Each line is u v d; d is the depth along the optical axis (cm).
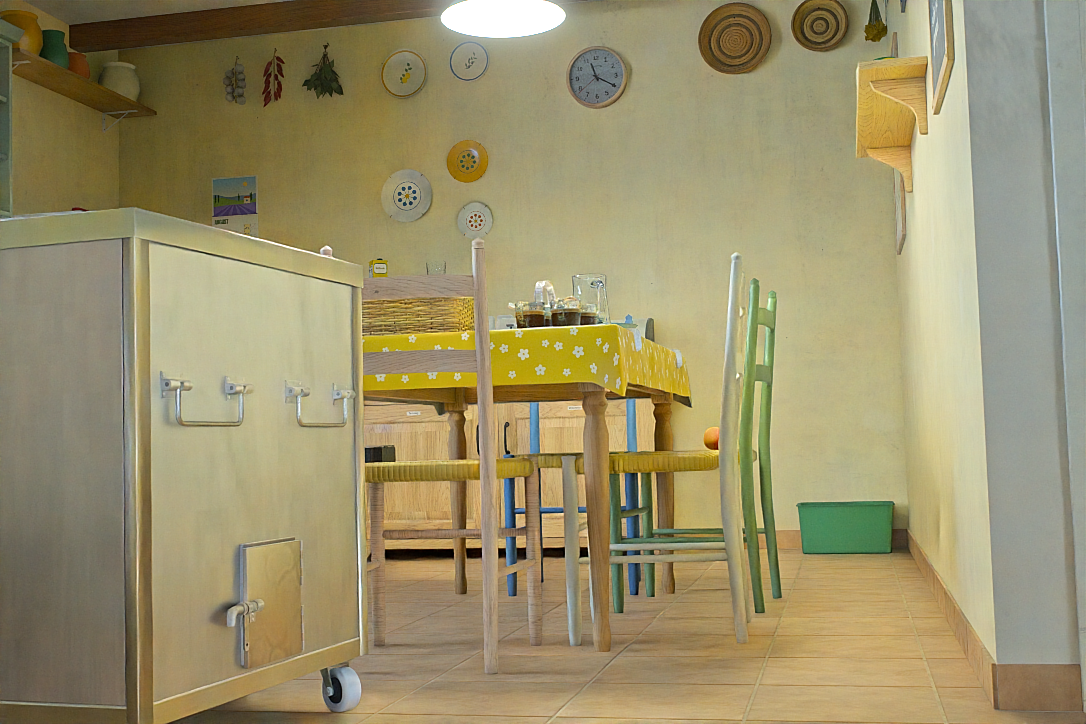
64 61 586.2
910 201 441.5
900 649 298.0
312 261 237.8
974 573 265.4
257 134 644.6
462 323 330.8
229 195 645.6
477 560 562.4
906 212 470.8
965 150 245.7
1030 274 232.8
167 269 197.3
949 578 336.3
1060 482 229.7
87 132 633.9
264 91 638.8
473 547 564.6
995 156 235.3
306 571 231.8
